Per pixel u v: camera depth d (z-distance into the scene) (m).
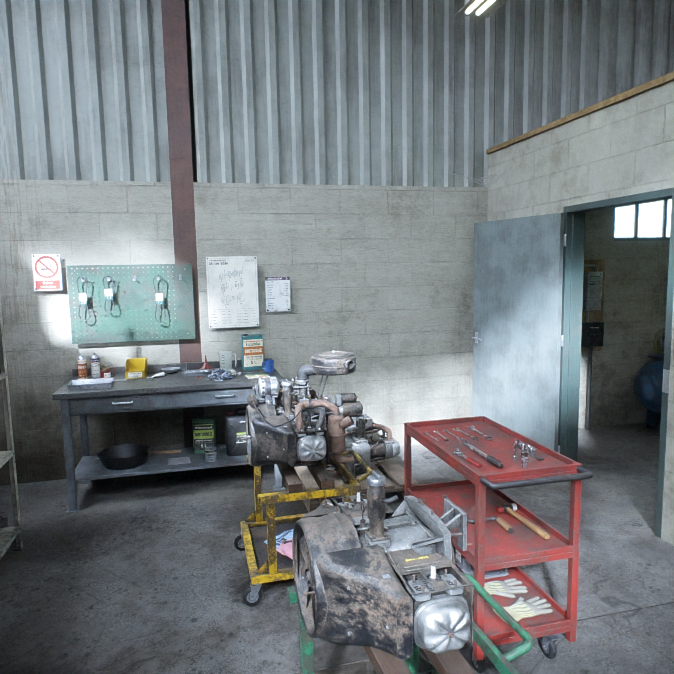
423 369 5.382
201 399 4.194
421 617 1.398
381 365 5.275
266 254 4.907
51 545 3.562
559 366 4.354
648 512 3.871
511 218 4.962
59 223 4.491
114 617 2.804
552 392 4.391
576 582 2.330
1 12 4.237
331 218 5.008
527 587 2.620
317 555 1.538
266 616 2.788
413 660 2.125
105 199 4.552
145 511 4.043
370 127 5.022
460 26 5.125
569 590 2.343
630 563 3.216
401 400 5.363
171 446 4.896
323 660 2.466
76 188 4.492
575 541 2.306
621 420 5.991
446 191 5.237
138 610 2.858
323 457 2.873
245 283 4.840
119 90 4.488
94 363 4.355
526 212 4.736
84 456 4.587
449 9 5.052
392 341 5.275
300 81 4.816
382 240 5.143
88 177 4.532
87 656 2.521
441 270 5.313
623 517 3.802
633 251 5.793
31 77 4.347
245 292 4.848
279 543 3.219
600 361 5.846
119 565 3.302
